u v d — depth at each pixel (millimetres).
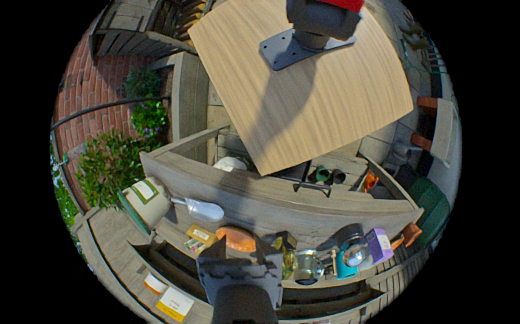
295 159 258
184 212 441
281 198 320
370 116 184
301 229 302
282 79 213
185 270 403
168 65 720
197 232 419
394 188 405
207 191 339
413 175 572
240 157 950
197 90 965
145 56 716
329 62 176
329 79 188
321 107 211
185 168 415
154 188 360
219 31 200
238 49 209
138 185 323
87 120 323
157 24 581
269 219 315
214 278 71
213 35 206
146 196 313
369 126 191
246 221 342
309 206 294
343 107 198
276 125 245
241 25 186
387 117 169
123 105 694
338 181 787
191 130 1033
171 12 615
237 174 403
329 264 359
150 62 813
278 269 98
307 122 227
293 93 216
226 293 57
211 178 391
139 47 470
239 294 56
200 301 171
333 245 302
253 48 203
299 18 75
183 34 764
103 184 381
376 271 274
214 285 67
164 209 369
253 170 1005
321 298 257
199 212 363
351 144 944
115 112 624
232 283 71
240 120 261
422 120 518
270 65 208
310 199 321
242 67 222
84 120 288
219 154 1040
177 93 775
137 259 265
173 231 540
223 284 69
